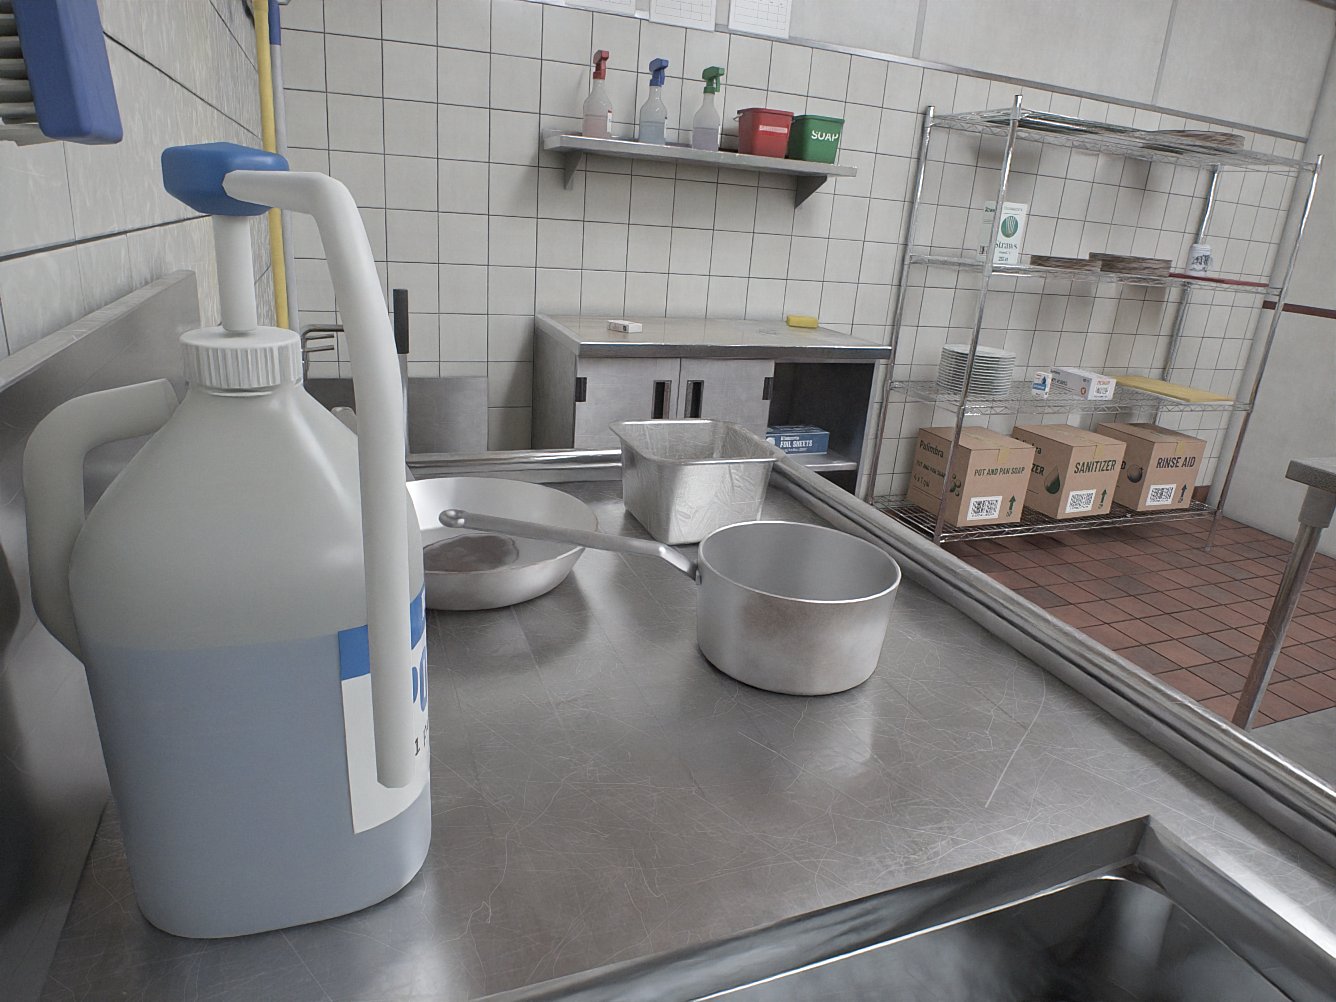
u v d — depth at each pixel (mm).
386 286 2518
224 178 309
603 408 2330
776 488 1096
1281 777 497
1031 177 3218
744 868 449
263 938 382
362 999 356
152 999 346
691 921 412
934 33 2871
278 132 1842
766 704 606
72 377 440
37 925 343
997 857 469
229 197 313
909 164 3010
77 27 351
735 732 570
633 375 2329
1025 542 3618
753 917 417
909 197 3055
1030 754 567
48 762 372
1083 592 3139
